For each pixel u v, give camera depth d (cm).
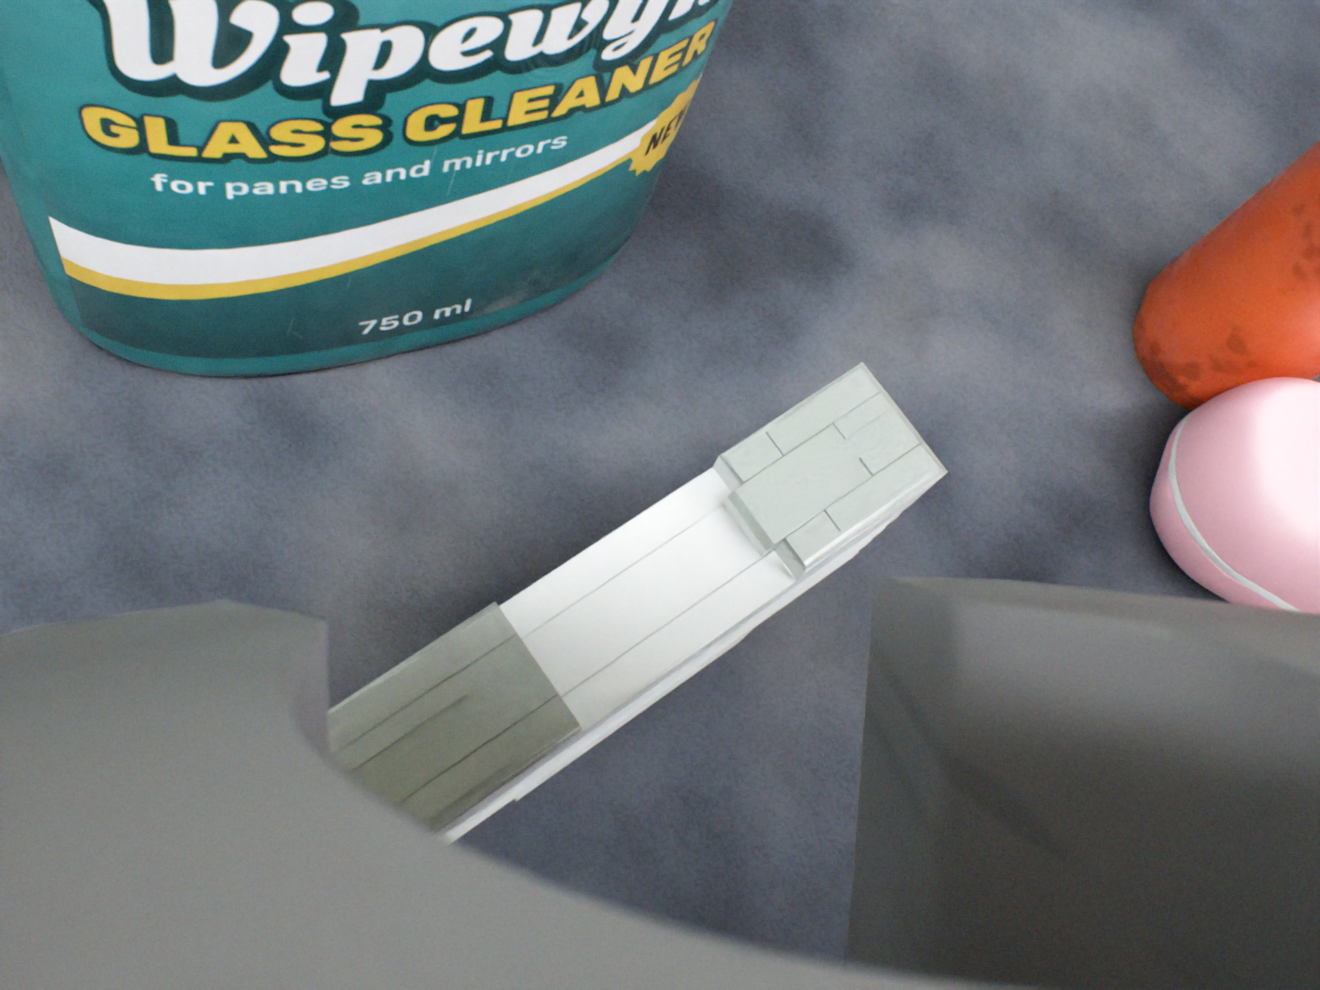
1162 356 26.1
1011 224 27.7
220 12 13.2
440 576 20.9
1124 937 7.2
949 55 29.2
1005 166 28.3
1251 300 23.8
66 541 19.4
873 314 25.6
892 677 10.3
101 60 13.7
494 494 21.7
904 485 15.5
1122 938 7.2
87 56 13.7
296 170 16.0
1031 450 25.4
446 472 21.6
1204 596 25.1
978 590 9.3
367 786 13.4
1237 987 6.4
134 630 7.8
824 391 15.8
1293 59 32.8
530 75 16.0
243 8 13.3
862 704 22.1
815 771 21.4
